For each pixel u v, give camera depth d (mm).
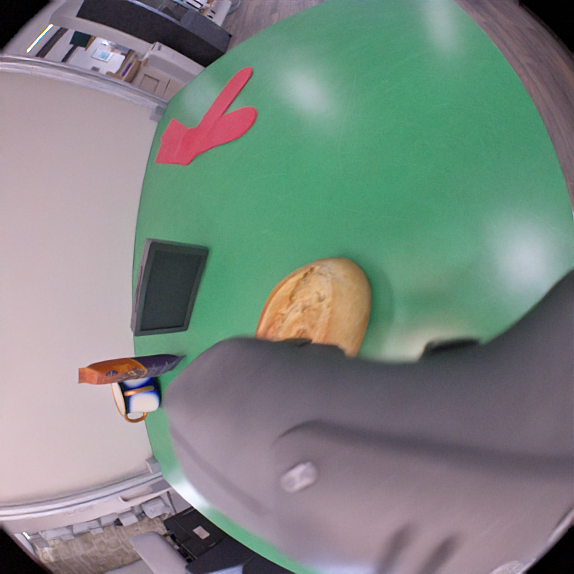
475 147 153
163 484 977
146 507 1470
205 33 1346
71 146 363
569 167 367
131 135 505
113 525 1132
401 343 203
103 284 496
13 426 226
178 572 593
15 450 204
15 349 281
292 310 184
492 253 154
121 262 538
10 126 186
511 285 144
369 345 221
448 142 169
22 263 305
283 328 185
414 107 184
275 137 291
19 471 186
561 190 100
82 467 361
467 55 128
